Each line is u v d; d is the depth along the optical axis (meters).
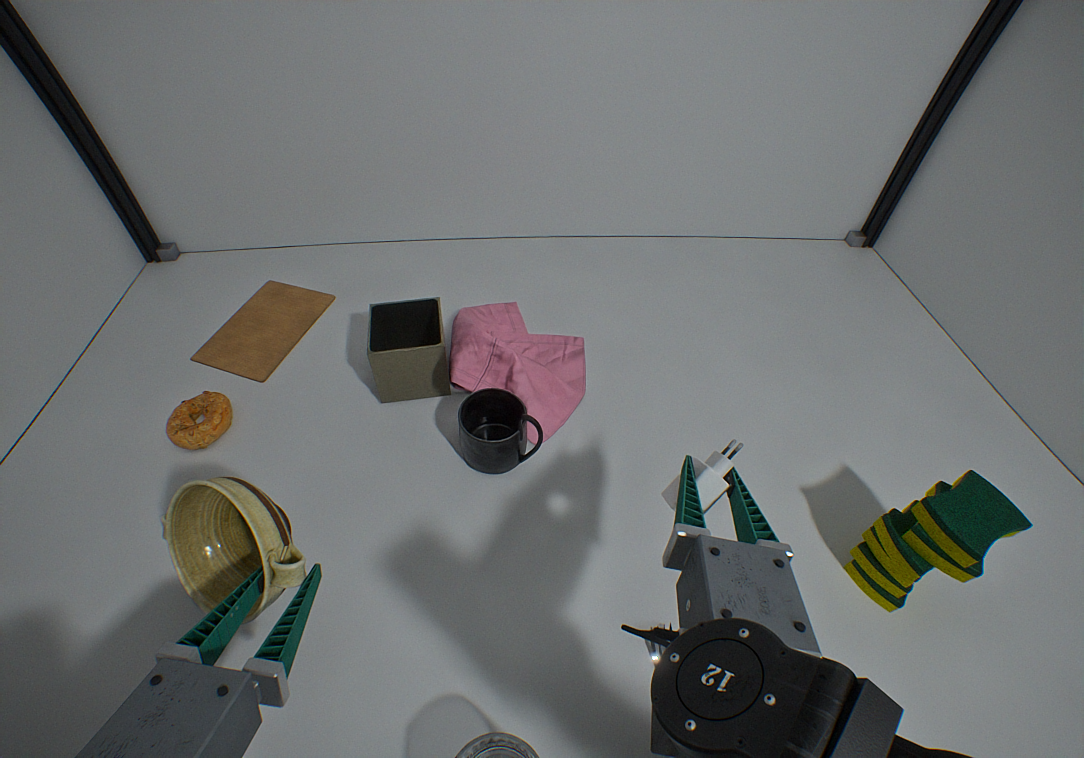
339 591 0.542
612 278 0.936
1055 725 0.477
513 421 0.684
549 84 0.796
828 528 0.617
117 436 0.656
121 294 0.848
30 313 0.668
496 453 0.612
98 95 0.725
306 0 0.669
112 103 0.735
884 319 0.904
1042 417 0.723
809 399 0.762
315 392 0.728
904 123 0.887
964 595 0.561
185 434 0.631
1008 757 0.457
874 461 0.689
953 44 0.790
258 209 0.900
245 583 0.390
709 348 0.826
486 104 0.810
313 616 0.521
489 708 0.473
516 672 0.497
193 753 0.253
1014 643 0.526
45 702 0.451
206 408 0.667
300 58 0.723
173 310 0.833
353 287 0.889
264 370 0.746
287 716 0.456
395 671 0.491
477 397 0.649
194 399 0.676
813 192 0.987
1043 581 0.576
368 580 0.553
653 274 0.951
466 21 0.713
